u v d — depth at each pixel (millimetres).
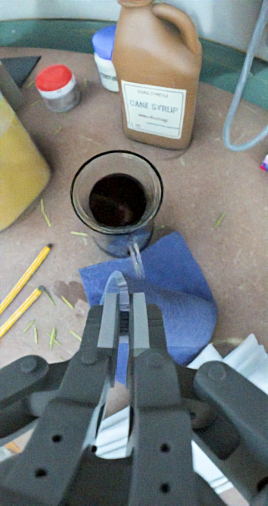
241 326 173
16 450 241
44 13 378
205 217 230
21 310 302
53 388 65
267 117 203
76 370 64
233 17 150
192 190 247
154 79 190
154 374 53
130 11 152
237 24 153
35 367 68
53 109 384
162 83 188
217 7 156
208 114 256
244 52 176
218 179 232
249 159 212
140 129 270
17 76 467
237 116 231
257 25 73
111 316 85
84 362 65
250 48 89
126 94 232
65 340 270
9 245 351
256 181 202
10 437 63
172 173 266
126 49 180
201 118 260
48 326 286
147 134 272
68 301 284
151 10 144
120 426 176
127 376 71
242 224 203
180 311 126
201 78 265
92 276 267
